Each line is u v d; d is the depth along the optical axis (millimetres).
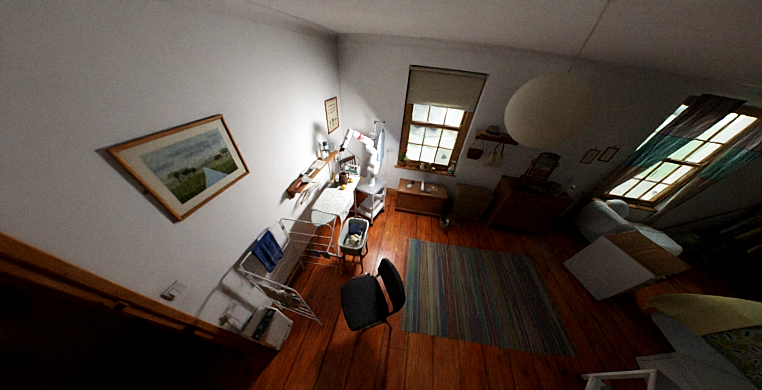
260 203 1480
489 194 2954
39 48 435
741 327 1359
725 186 2274
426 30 1542
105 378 1335
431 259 2602
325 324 1869
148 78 676
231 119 1086
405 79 2343
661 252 1925
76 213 555
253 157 1322
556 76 619
